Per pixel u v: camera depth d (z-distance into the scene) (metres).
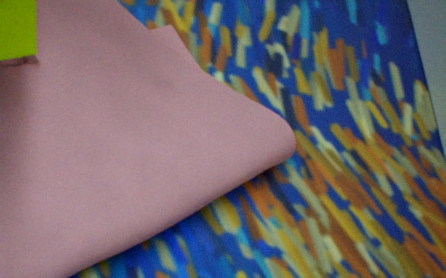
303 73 0.791
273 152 0.696
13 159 0.618
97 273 0.629
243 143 0.684
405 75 0.829
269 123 0.704
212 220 0.681
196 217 0.678
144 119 0.663
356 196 0.736
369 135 0.776
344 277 0.690
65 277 0.601
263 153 0.690
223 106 0.702
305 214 0.711
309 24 0.826
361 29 0.844
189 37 0.773
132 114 0.661
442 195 0.765
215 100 0.704
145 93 0.677
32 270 0.586
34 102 0.637
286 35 0.810
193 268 0.654
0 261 0.581
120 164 0.636
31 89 0.639
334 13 0.844
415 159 0.777
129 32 0.714
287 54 0.797
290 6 0.831
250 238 0.683
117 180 0.629
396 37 0.853
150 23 0.768
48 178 0.617
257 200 0.704
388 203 0.742
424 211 0.750
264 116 0.707
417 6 0.868
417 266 0.717
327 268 0.690
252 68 0.776
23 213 0.600
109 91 0.662
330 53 0.814
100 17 0.701
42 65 0.644
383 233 0.724
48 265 0.591
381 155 0.768
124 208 0.622
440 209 0.756
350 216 0.723
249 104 0.712
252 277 0.666
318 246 0.698
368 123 0.783
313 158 0.743
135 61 0.692
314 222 0.709
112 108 0.656
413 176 0.766
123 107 0.661
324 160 0.746
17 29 0.512
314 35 0.821
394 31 0.856
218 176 0.664
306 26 0.824
